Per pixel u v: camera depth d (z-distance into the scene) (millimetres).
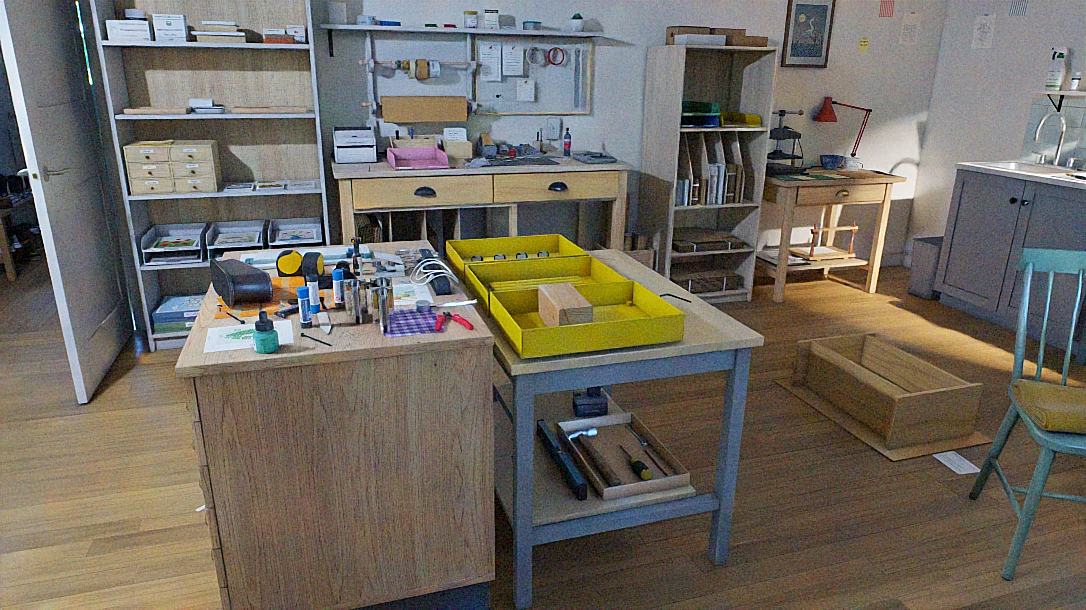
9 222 5173
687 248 4178
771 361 3505
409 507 1665
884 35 4652
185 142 3392
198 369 1404
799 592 1951
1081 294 3520
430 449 1635
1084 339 3485
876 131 4868
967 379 3331
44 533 2140
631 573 2017
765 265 4526
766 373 3365
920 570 2043
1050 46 4091
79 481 2410
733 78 4360
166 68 3434
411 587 1737
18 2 2605
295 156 3742
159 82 3443
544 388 1700
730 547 2133
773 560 2078
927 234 5052
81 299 3014
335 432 1549
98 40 3029
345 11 3512
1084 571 2046
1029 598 1937
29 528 2162
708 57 4297
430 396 1593
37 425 2775
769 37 4399
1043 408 1940
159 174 3280
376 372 1536
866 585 1981
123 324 3567
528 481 1757
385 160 3663
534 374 1680
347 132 3554
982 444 2741
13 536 2124
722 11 4250
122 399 3002
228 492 1515
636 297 1988
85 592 1906
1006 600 1929
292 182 3617
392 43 3719
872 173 4513
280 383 1477
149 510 2261
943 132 4847
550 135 4129
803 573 2026
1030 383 2051
